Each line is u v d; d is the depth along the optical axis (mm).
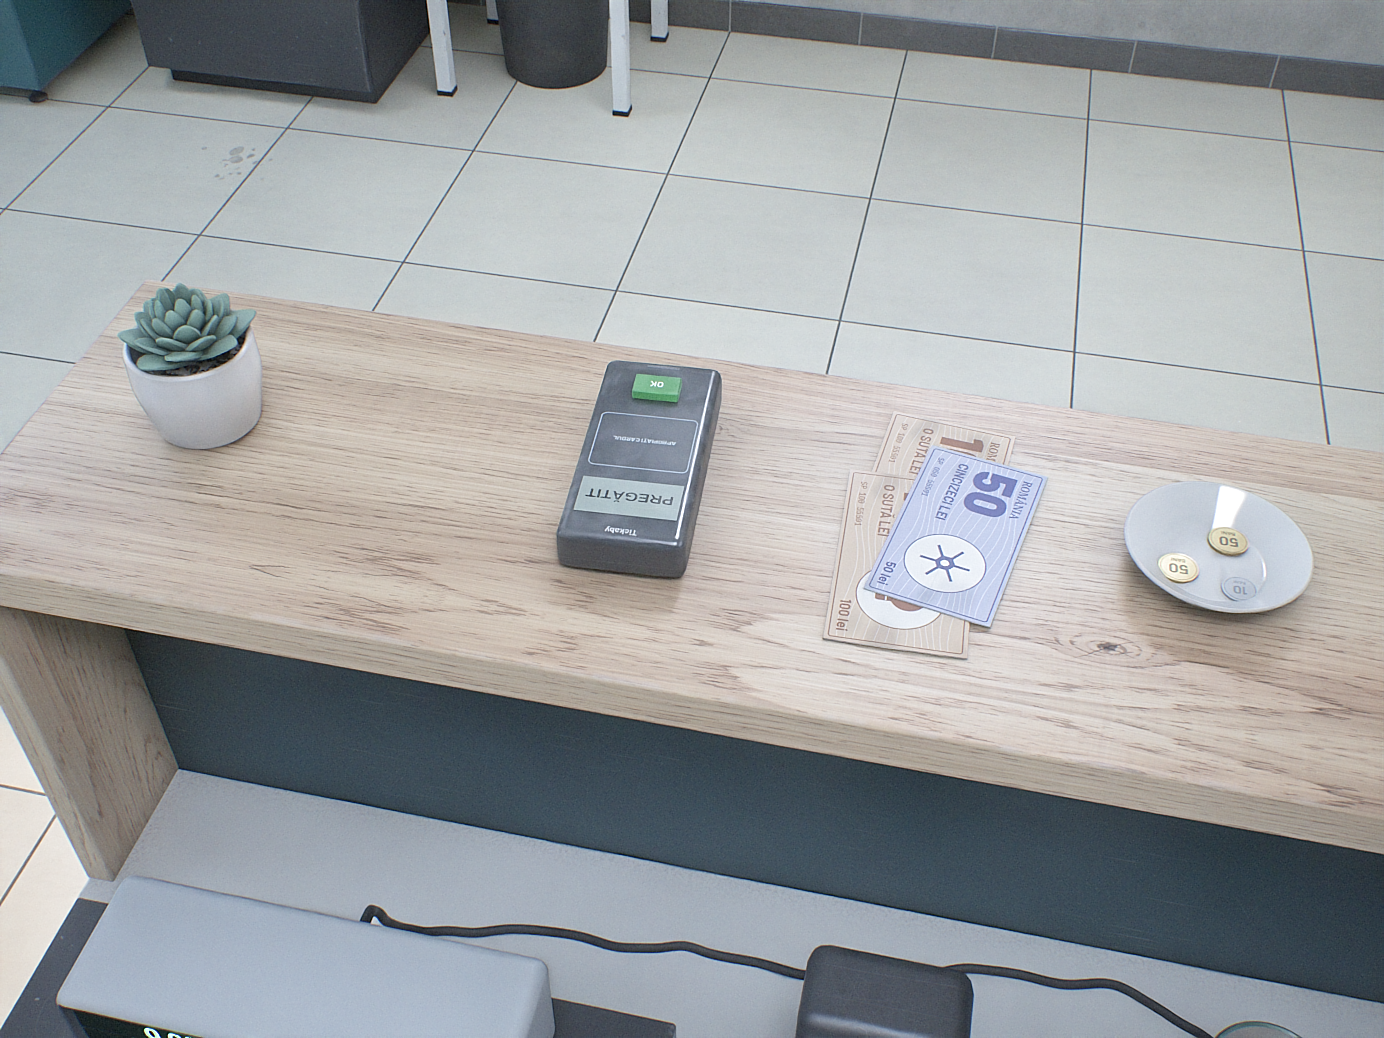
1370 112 3480
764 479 953
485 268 3019
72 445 976
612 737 1042
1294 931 1022
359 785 1158
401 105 3496
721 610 872
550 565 898
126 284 2978
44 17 3411
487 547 909
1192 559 891
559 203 3194
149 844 1148
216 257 3046
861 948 1085
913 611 869
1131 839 992
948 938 1091
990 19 3600
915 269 3019
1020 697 826
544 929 1088
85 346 2832
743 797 1056
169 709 1143
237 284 2978
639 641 855
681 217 3155
